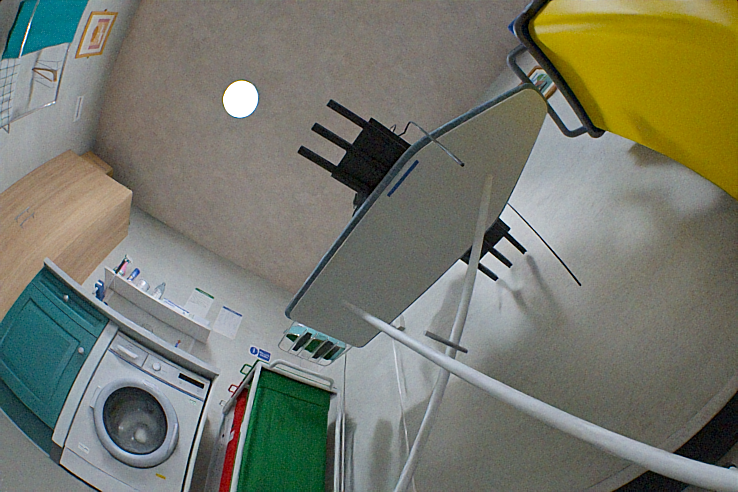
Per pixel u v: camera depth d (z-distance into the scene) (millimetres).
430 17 1459
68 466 395
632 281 506
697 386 233
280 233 2481
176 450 866
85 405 664
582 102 575
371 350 1478
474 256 589
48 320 698
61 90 868
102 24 830
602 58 337
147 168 1987
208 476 1161
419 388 1030
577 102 614
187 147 1936
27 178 874
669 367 325
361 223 771
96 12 666
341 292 917
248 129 1915
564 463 435
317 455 1007
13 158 645
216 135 1912
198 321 1803
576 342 592
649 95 288
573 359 577
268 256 2624
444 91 1803
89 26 713
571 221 771
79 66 912
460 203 741
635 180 573
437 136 644
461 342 974
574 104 597
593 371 508
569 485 384
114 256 1716
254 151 2025
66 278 870
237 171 2111
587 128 638
